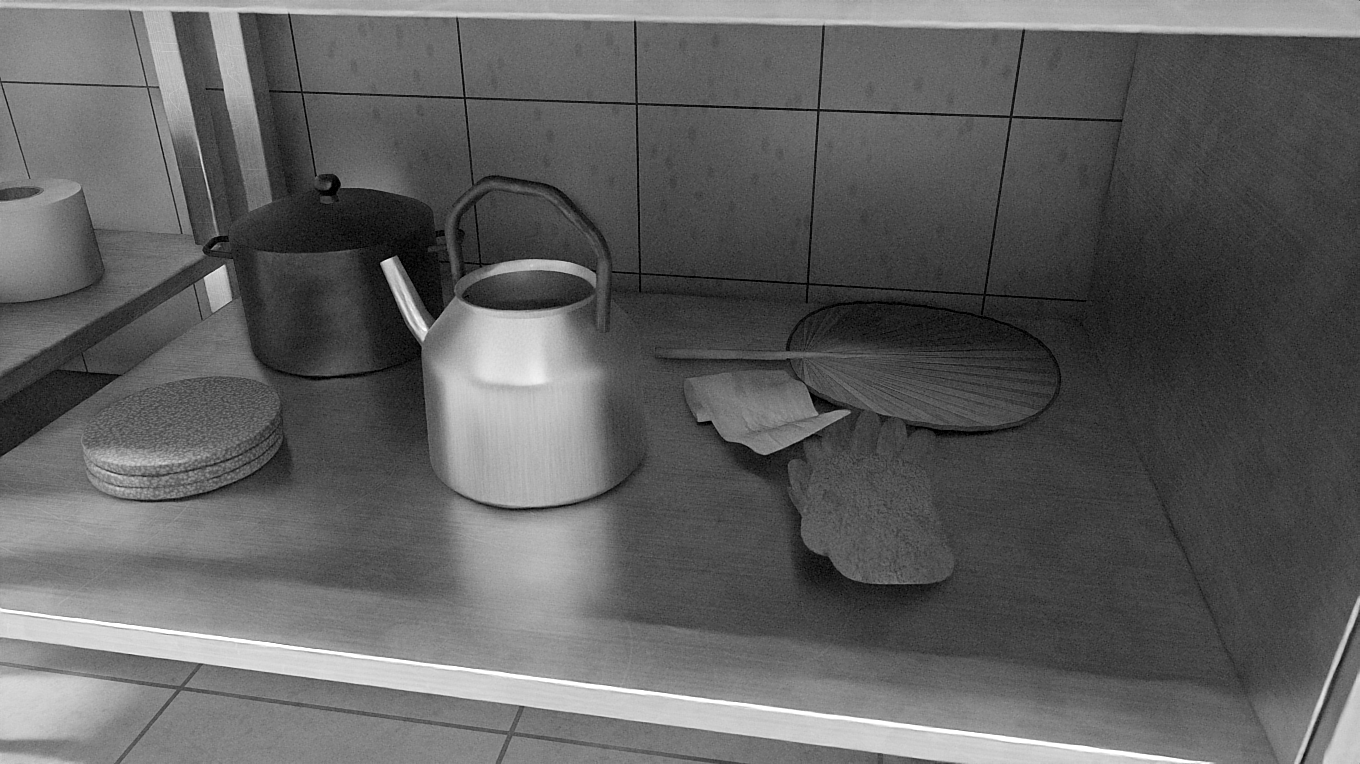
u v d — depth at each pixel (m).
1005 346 1.050
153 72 1.212
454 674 0.645
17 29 1.217
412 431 0.912
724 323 1.124
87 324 1.029
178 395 0.898
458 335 0.772
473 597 0.706
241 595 0.708
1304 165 0.604
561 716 0.856
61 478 0.844
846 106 1.089
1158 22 0.381
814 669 0.642
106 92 1.234
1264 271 0.649
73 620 0.687
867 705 0.614
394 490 0.826
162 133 1.246
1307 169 0.599
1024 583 0.718
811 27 1.059
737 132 1.122
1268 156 0.657
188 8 0.445
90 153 1.276
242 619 0.686
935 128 1.083
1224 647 0.659
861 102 1.084
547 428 0.766
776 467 0.856
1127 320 0.951
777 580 0.721
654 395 0.972
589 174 1.174
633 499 0.814
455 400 0.770
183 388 0.910
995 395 0.966
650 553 0.750
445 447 0.800
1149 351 0.876
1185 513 0.757
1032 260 1.129
